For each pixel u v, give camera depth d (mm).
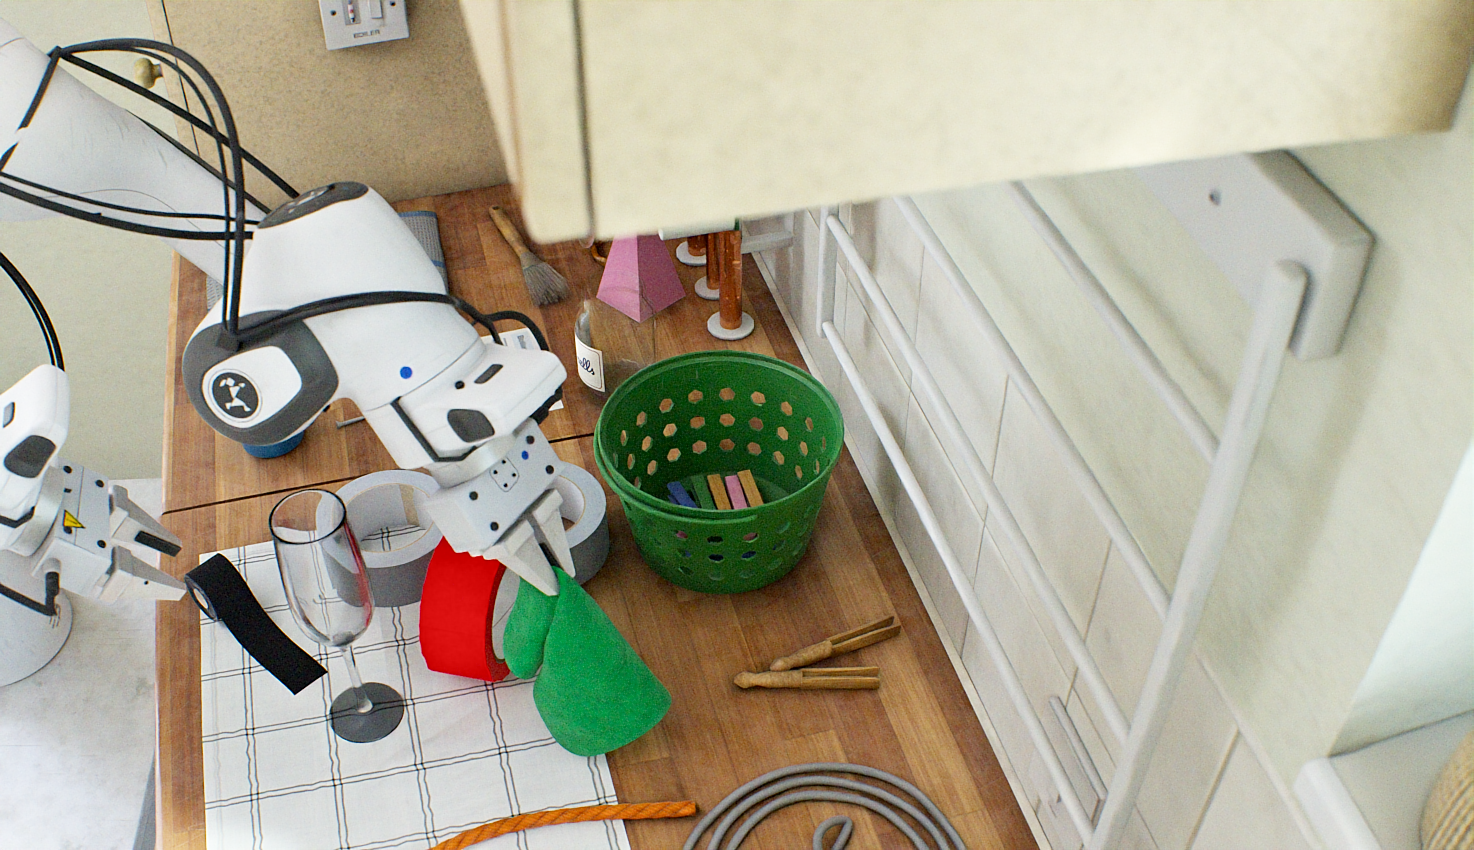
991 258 916
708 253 1449
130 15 1817
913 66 402
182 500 1271
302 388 866
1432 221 492
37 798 1210
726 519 1088
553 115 386
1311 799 622
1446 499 514
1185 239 674
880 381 1199
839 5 383
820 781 1045
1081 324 807
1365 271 539
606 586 1193
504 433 854
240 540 1234
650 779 1054
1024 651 989
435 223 1566
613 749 1036
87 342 2142
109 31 1823
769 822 1026
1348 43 432
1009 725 1043
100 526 886
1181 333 696
